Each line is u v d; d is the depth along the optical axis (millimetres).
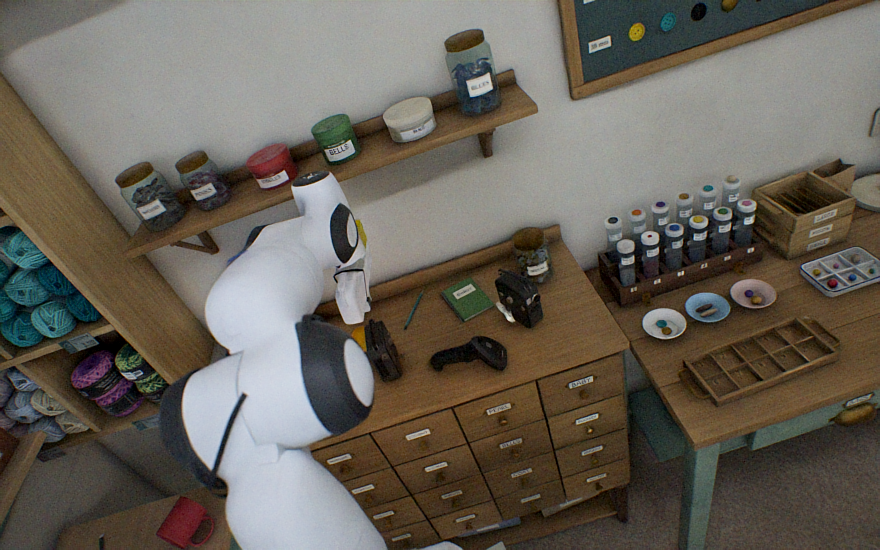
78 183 1071
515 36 1062
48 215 958
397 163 1196
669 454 1621
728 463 1714
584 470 1350
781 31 1137
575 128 1211
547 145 1227
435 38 1040
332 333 489
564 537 1696
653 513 1668
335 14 984
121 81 993
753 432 1054
